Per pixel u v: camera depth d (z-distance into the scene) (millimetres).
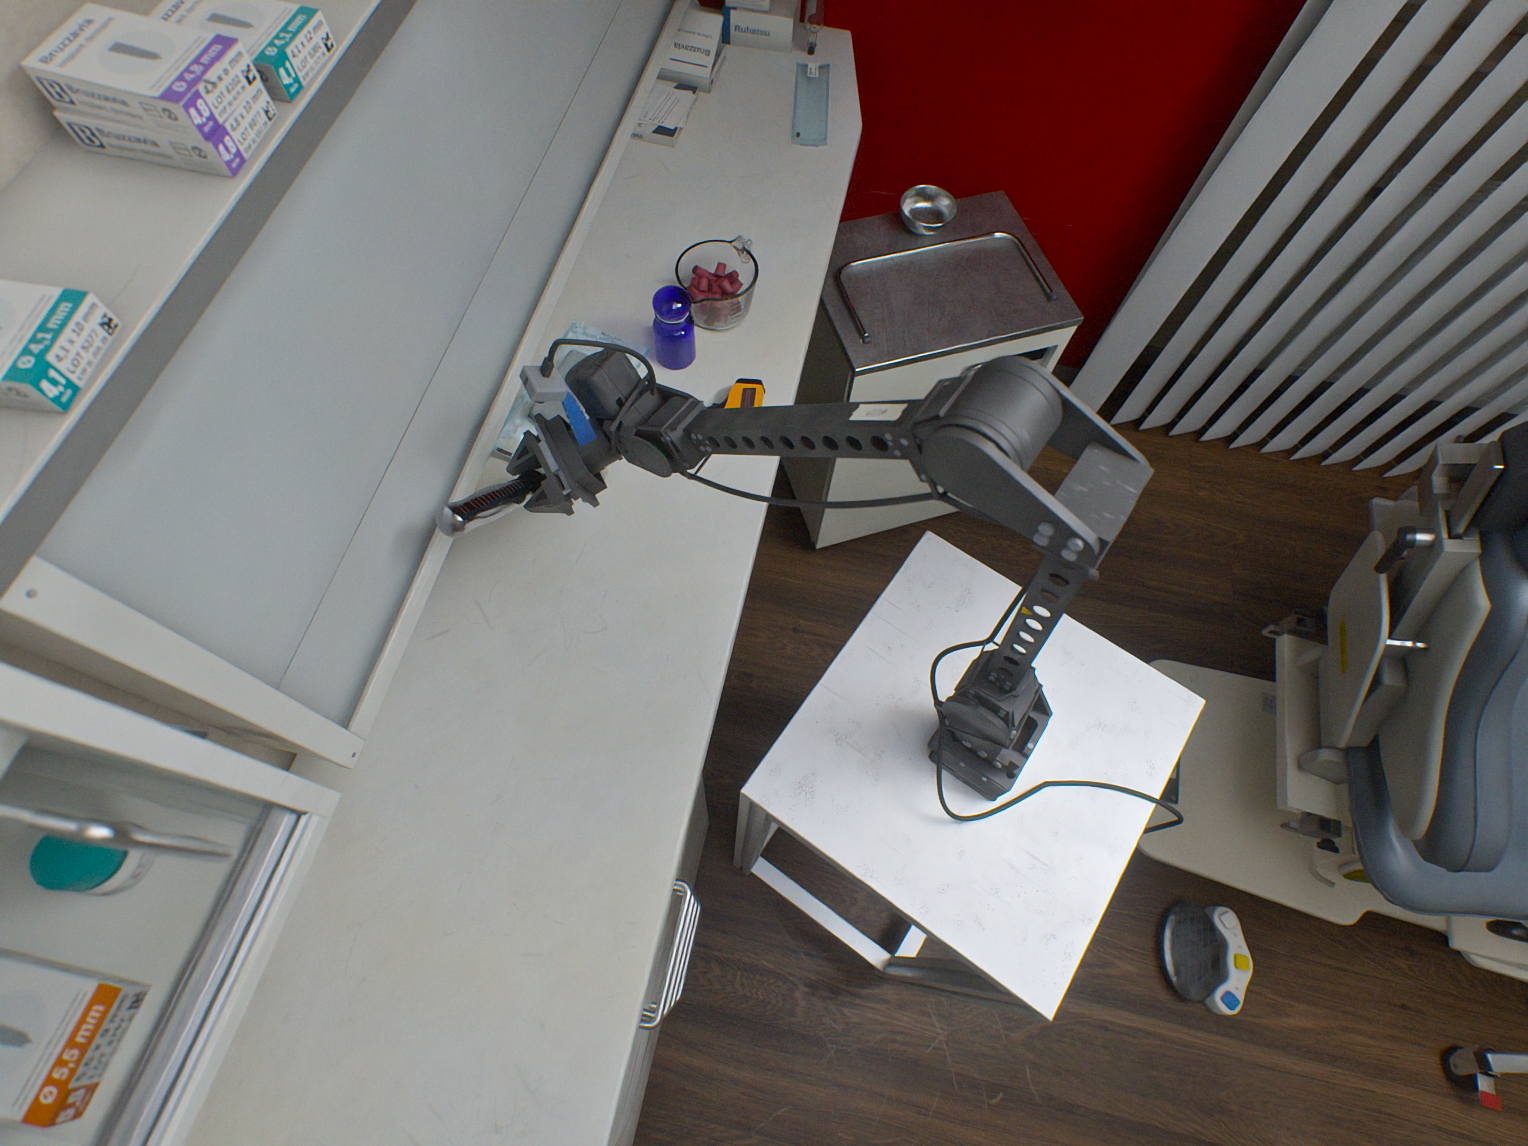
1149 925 1795
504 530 1134
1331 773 1471
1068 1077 1666
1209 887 1833
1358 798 1364
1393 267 1754
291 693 769
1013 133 1779
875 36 1660
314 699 809
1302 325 2129
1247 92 1605
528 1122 838
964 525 2220
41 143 555
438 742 1004
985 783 917
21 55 533
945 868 921
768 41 1602
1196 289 2202
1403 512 1266
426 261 839
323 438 734
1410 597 1080
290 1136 829
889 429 596
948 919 898
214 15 578
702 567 1118
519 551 1121
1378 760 1379
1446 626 1032
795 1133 1611
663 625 1079
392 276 785
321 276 684
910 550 2182
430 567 968
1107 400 2420
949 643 1039
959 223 1604
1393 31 1623
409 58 739
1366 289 1804
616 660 1056
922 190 1585
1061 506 511
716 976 1726
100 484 519
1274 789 1899
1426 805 1115
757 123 1522
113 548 539
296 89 581
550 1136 833
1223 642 2092
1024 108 1725
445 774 987
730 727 1960
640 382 858
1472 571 969
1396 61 1395
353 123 683
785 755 971
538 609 1084
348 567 819
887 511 2019
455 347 941
